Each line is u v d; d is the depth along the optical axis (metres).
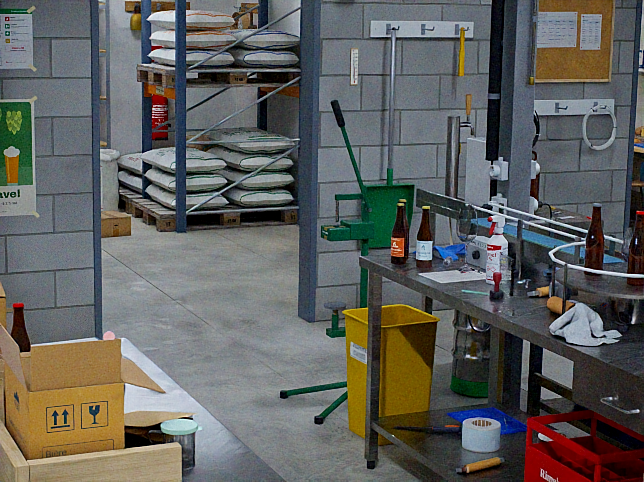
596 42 7.948
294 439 5.520
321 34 7.224
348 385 5.607
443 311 7.825
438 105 7.597
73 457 2.674
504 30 5.284
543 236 4.825
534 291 4.405
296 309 7.809
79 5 6.660
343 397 5.875
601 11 7.924
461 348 6.151
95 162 6.831
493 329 5.500
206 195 10.388
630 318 3.968
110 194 10.931
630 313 4.071
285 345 7.001
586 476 4.312
